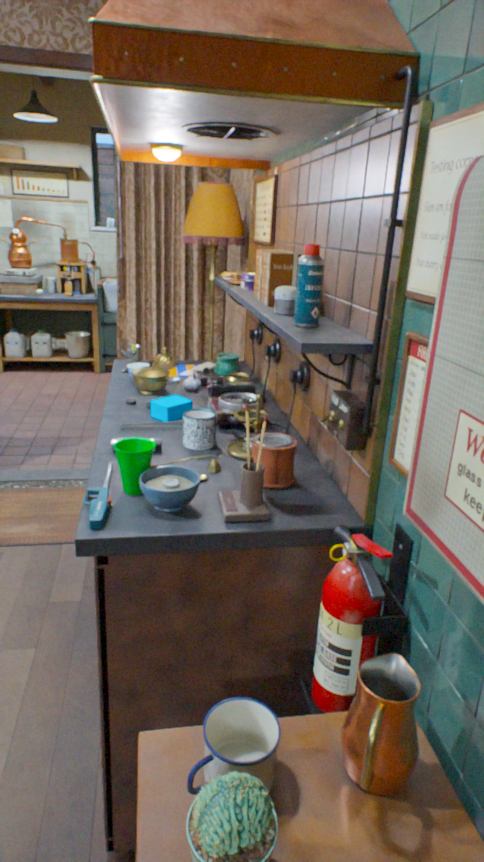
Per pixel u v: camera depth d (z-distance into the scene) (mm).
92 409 4562
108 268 5892
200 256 2916
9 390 4960
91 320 6049
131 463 1140
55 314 5971
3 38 2560
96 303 5420
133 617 1106
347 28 928
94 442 3883
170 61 854
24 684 1847
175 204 2808
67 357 5651
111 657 1130
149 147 1769
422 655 913
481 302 586
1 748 1626
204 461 1364
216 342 3173
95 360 5601
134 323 2941
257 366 2148
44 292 5657
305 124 1266
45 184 5547
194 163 1922
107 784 1239
